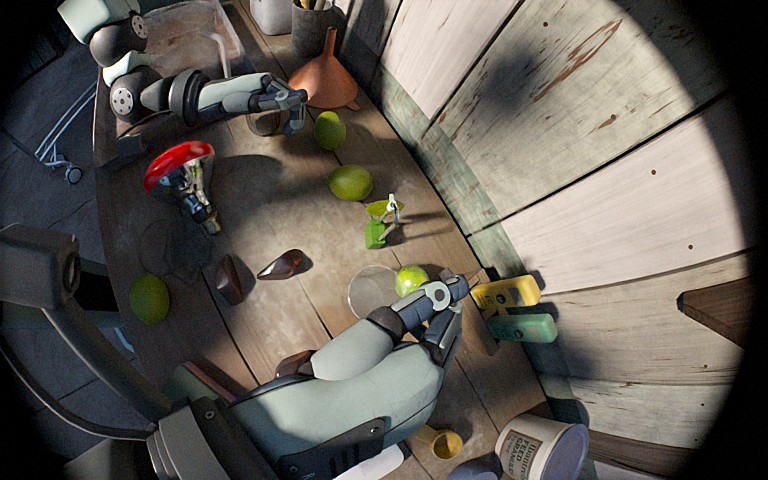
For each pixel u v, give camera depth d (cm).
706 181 10.0
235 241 33.8
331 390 7.2
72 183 83.0
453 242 44.4
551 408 41.5
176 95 17.5
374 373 8.0
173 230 31.2
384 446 8.0
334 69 41.5
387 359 8.7
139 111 17.1
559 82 20.2
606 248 23.2
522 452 28.0
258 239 34.9
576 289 29.5
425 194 45.8
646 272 18.8
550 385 40.0
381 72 44.7
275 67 45.9
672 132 11.8
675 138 11.7
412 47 35.0
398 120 48.2
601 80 16.1
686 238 13.3
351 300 36.2
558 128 23.2
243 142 38.6
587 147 21.0
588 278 26.9
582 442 25.7
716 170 8.6
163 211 31.3
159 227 30.5
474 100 31.5
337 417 6.7
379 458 27.9
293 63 47.6
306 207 38.5
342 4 41.7
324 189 40.3
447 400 35.1
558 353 36.0
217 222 31.7
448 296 11.3
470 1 22.6
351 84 46.6
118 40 11.8
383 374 8.0
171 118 18.2
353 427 6.7
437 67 33.5
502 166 33.1
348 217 40.0
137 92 15.8
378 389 7.6
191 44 41.6
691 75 7.7
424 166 48.5
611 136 18.0
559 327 34.2
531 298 25.4
